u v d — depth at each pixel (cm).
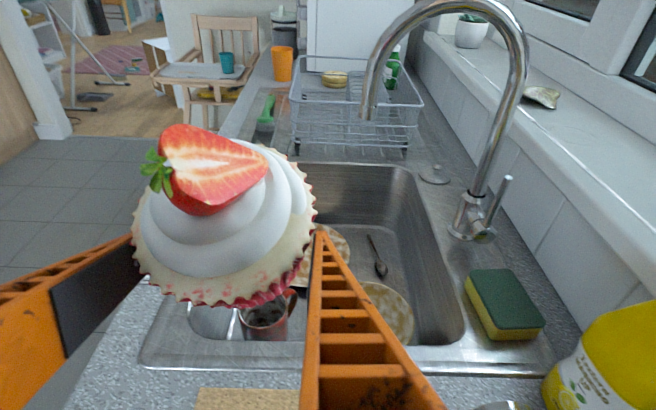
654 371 27.8
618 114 60.9
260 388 39.4
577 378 34.8
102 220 197.1
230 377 40.3
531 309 45.4
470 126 84.4
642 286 38.4
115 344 42.8
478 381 41.2
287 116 99.3
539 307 50.0
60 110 263.2
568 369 36.1
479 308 47.6
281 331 56.8
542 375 41.7
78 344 10.2
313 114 95.4
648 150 52.9
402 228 81.6
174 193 9.4
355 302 8.7
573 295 48.6
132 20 563.4
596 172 46.9
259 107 101.9
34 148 255.8
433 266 60.7
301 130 92.6
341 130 93.7
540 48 83.7
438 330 56.2
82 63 412.3
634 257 36.2
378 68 44.2
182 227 10.6
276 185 11.9
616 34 62.0
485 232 52.9
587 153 51.2
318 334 7.0
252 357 42.0
